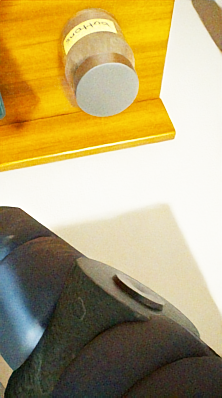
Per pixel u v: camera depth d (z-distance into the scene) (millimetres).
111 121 351
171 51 443
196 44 450
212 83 405
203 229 296
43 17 264
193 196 315
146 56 319
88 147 332
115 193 319
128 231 296
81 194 320
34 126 350
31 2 252
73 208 311
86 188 323
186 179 326
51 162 337
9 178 333
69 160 343
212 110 379
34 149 332
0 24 261
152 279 272
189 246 287
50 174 334
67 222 303
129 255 284
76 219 305
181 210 307
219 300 261
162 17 288
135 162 340
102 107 266
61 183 327
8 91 318
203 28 470
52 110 352
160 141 348
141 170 334
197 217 302
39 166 340
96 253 286
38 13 260
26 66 299
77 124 350
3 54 284
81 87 243
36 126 350
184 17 488
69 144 335
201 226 297
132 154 346
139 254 284
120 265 279
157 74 342
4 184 329
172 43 452
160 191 319
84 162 341
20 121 356
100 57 234
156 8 279
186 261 279
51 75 314
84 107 261
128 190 321
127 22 284
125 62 237
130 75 244
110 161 341
